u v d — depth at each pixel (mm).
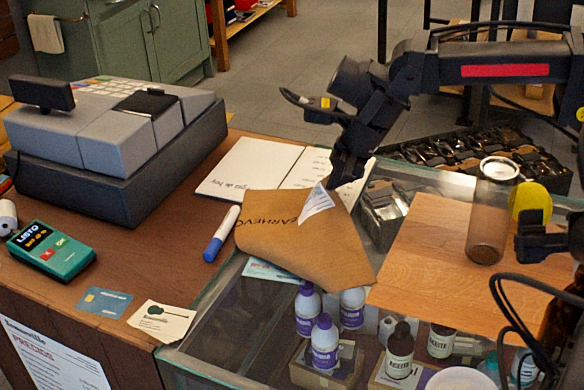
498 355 534
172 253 997
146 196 1064
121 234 1047
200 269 961
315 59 3920
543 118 814
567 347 596
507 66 762
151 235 1040
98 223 1077
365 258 920
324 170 1148
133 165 1022
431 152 2671
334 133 3125
